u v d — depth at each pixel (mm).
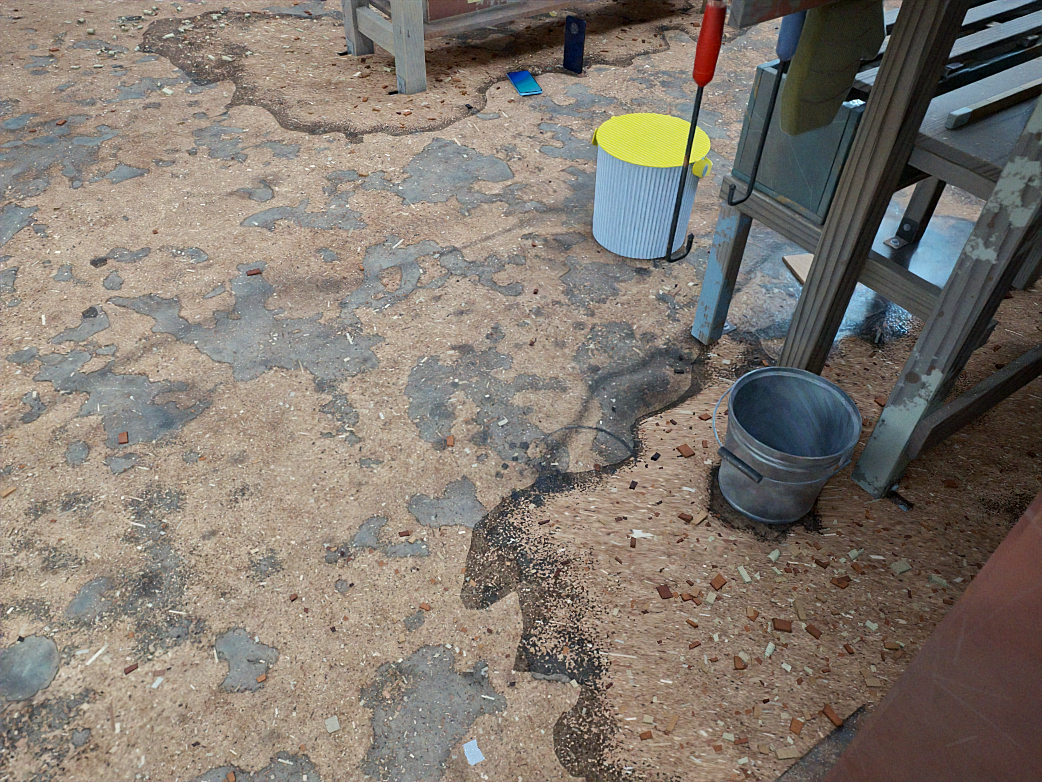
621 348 1712
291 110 2458
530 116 2487
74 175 2149
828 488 1435
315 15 3031
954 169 1137
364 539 1342
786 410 1427
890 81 1100
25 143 2262
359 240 1975
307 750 1094
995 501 1437
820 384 1368
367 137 2357
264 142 2315
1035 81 1240
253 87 2571
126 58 2694
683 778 1077
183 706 1133
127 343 1677
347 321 1750
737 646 1204
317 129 2383
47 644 1195
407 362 1660
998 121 1185
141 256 1898
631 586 1282
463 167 2249
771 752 1094
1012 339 1747
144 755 1085
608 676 1181
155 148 2269
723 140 2408
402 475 1443
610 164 1827
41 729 1106
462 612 1249
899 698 775
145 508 1375
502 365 1662
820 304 1346
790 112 1145
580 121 2473
